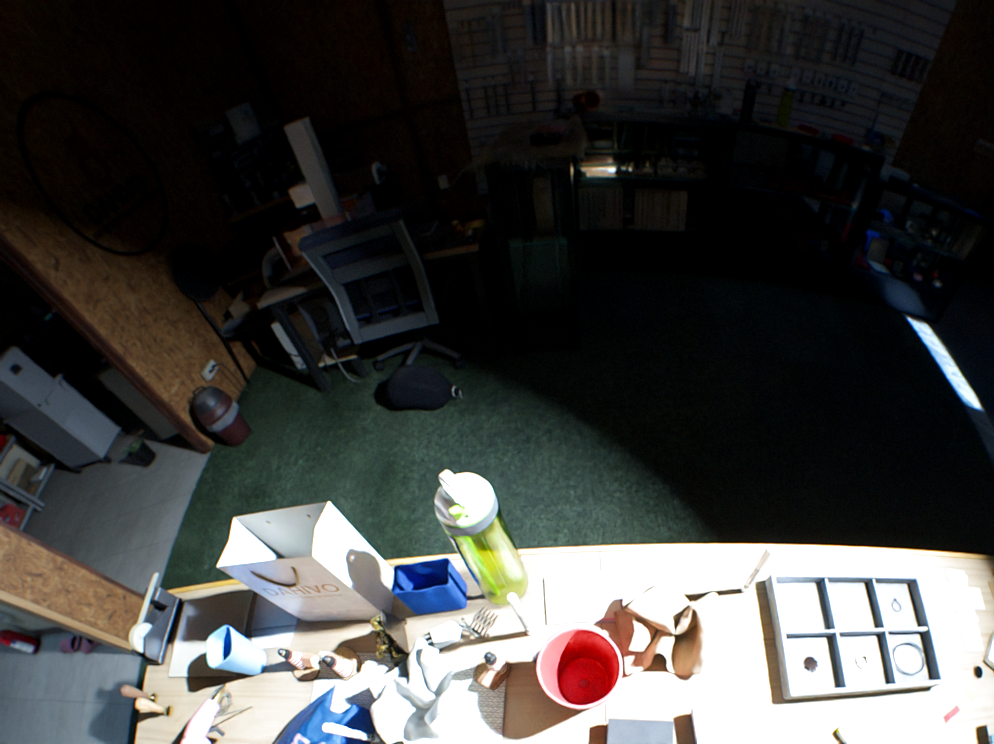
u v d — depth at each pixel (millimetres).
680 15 1224
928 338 2349
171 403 1550
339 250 1168
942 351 2309
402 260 1314
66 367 1888
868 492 1832
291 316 1765
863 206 1726
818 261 2186
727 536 1731
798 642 651
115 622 1370
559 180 1723
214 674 620
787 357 2122
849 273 2200
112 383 1415
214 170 1209
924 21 985
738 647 654
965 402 2132
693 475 1831
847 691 604
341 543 520
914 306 2341
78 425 1653
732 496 1792
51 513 1896
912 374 2175
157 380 1410
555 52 1452
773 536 1745
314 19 959
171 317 1368
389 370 2071
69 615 1102
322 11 933
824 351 2177
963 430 2035
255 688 621
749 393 2013
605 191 1953
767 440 1907
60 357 1907
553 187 1220
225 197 1354
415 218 1456
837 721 620
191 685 618
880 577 665
